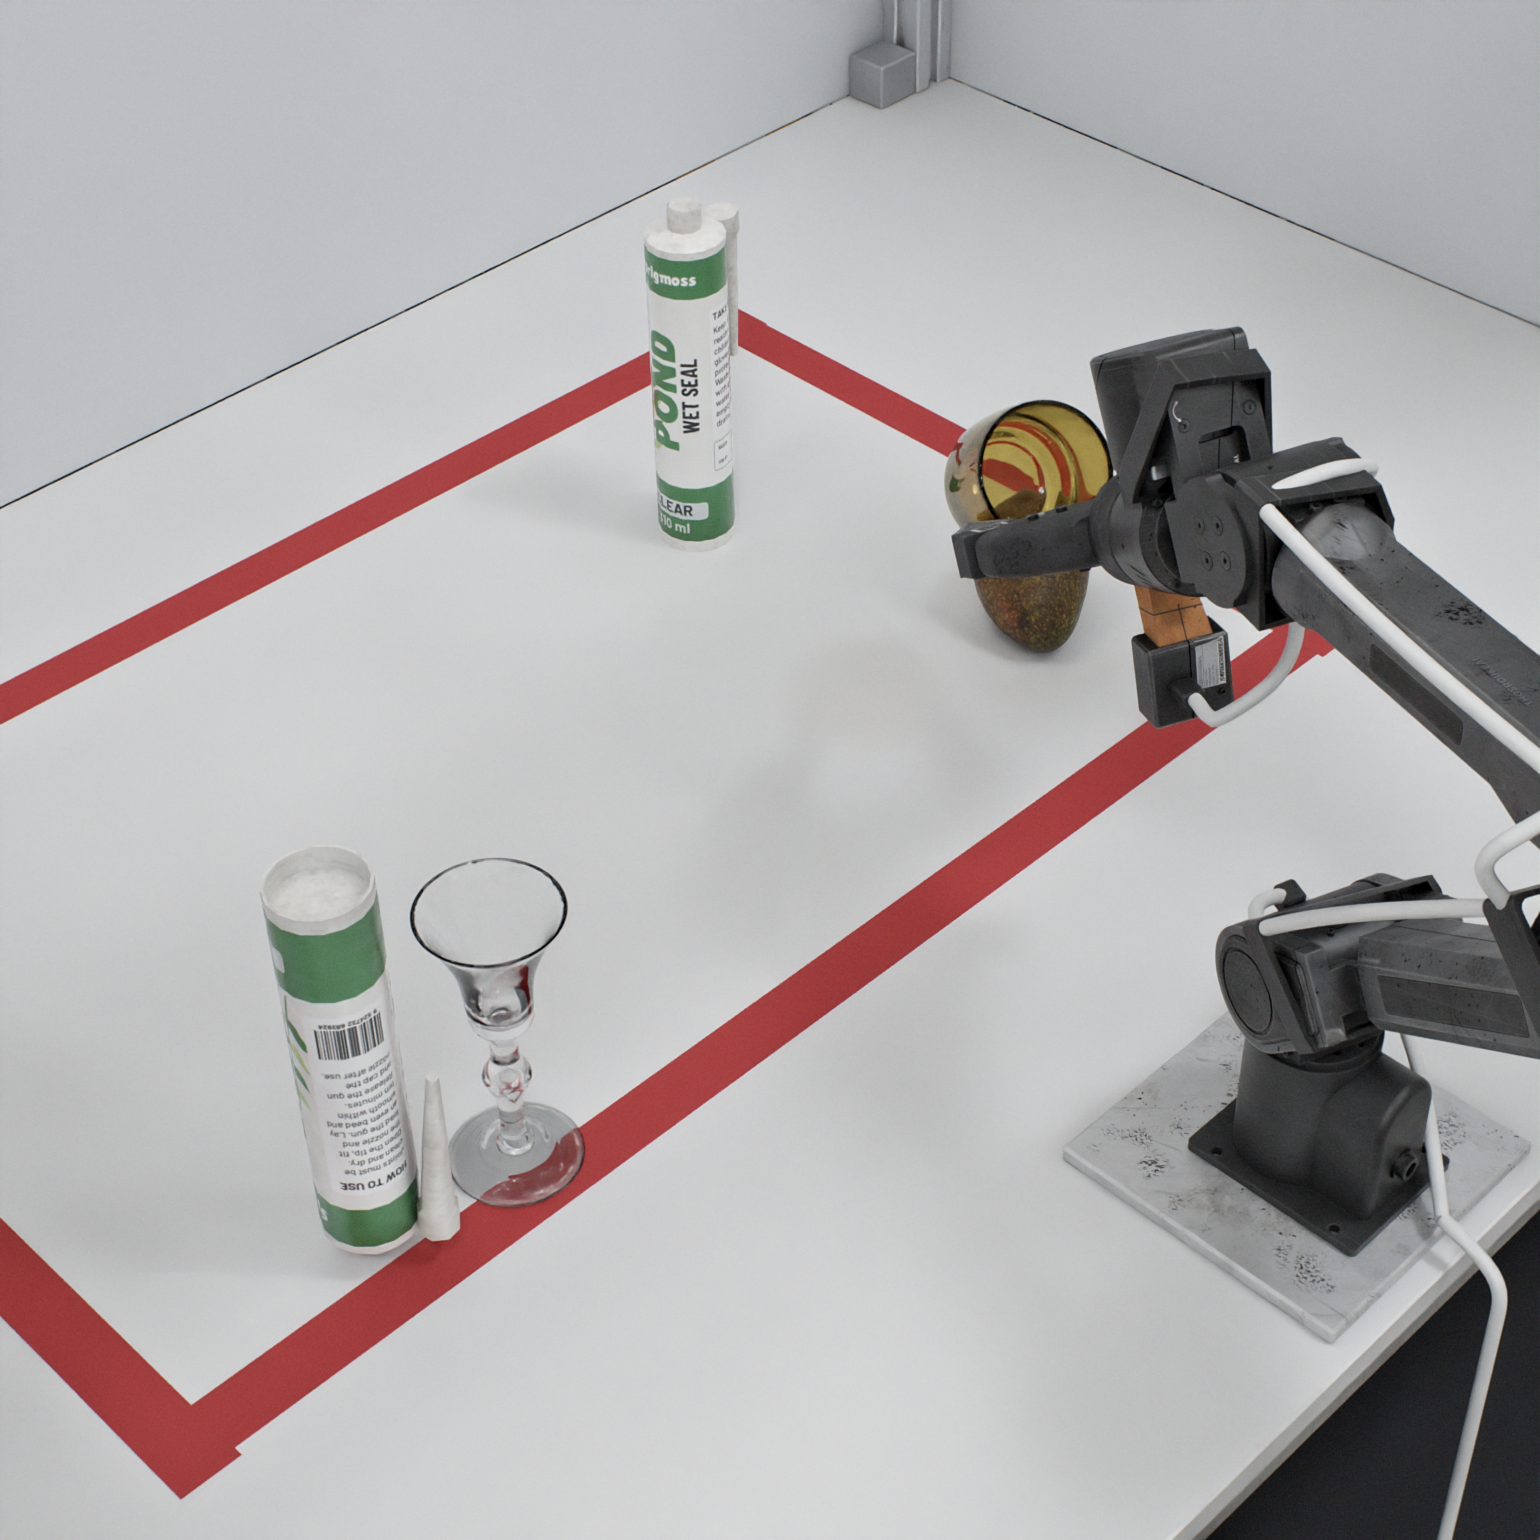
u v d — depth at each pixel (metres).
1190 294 1.988
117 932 1.498
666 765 1.597
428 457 1.843
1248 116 2.047
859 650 1.677
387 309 1.975
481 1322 1.292
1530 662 1.078
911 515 1.784
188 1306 1.302
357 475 1.829
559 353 1.940
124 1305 1.303
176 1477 1.228
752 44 2.124
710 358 1.669
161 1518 1.213
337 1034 1.206
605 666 1.669
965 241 2.050
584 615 1.708
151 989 1.464
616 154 2.071
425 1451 1.237
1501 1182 1.347
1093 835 1.545
